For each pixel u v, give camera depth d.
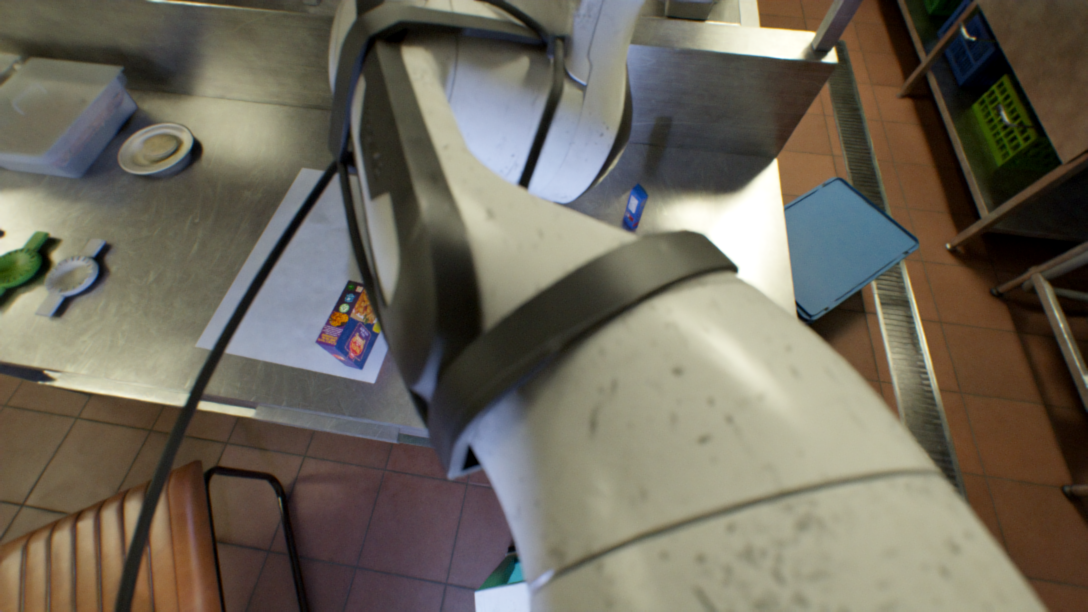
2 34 1.130
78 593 0.955
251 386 0.837
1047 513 1.450
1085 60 1.465
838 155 2.188
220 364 0.857
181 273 0.953
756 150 1.092
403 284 0.123
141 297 0.926
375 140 0.158
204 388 0.182
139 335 0.886
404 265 0.123
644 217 1.020
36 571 0.972
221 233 1.001
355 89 0.195
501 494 0.121
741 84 0.944
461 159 0.141
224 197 1.050
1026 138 1.991
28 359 0.863
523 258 0.113
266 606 1.337
